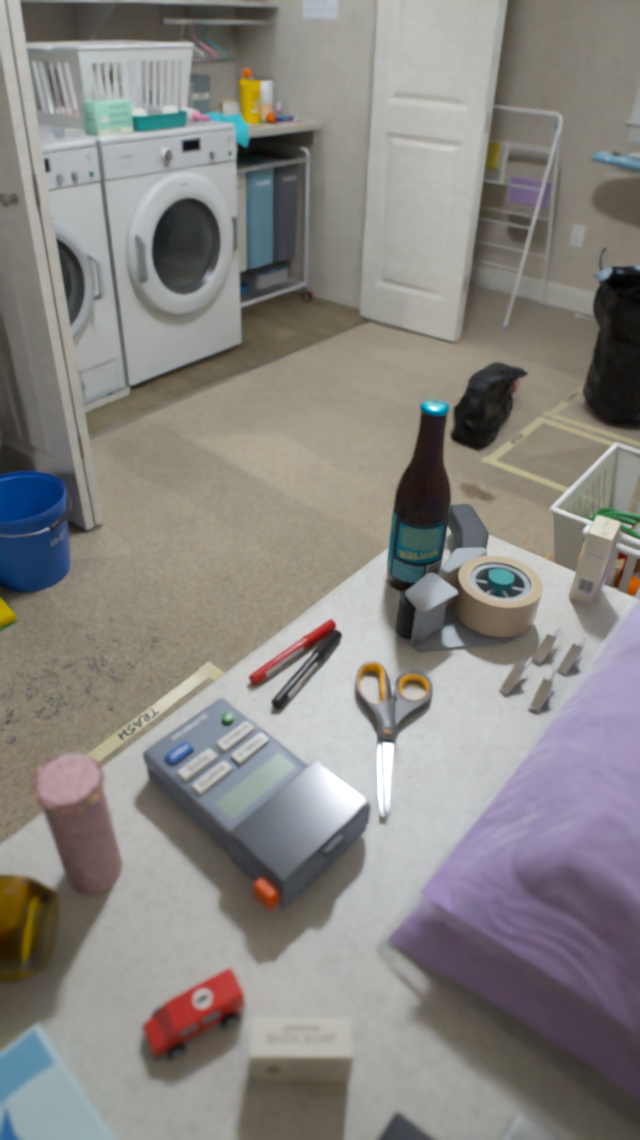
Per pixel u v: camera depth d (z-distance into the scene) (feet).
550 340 12.616
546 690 2.688
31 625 6.527
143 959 1.941
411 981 1.918
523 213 13.757
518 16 12.204
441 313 12.119
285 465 8.904
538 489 8.642
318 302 13.813
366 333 12.570
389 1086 1.719
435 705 2.696
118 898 2.075
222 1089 1.703
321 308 13.542
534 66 12.428
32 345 6.672
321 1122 1.655
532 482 8.766
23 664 6.143
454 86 10.266
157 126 9.162
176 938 1.990
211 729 2.403
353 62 11.421
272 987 1.896
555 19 11.878
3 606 6.558
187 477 8.617
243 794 2.206
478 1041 1.803
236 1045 1.782
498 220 14.125
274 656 2.873
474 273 14.907
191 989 1.790
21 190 5.672
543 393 10.830
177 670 6.149
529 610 2.904
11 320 6.642
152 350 10.430
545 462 9.166
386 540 7.725
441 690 2.756
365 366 11.413
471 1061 1.766
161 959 1.943
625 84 11.699
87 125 8.678
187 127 9.445
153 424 9.661
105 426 9.583
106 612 6.697
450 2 9.750
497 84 12.951
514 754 2.526
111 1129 1.628
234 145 10.025
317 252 13.585
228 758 2.313
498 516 8.155
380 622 3.049
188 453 9.071
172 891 2.098
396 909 2.076
